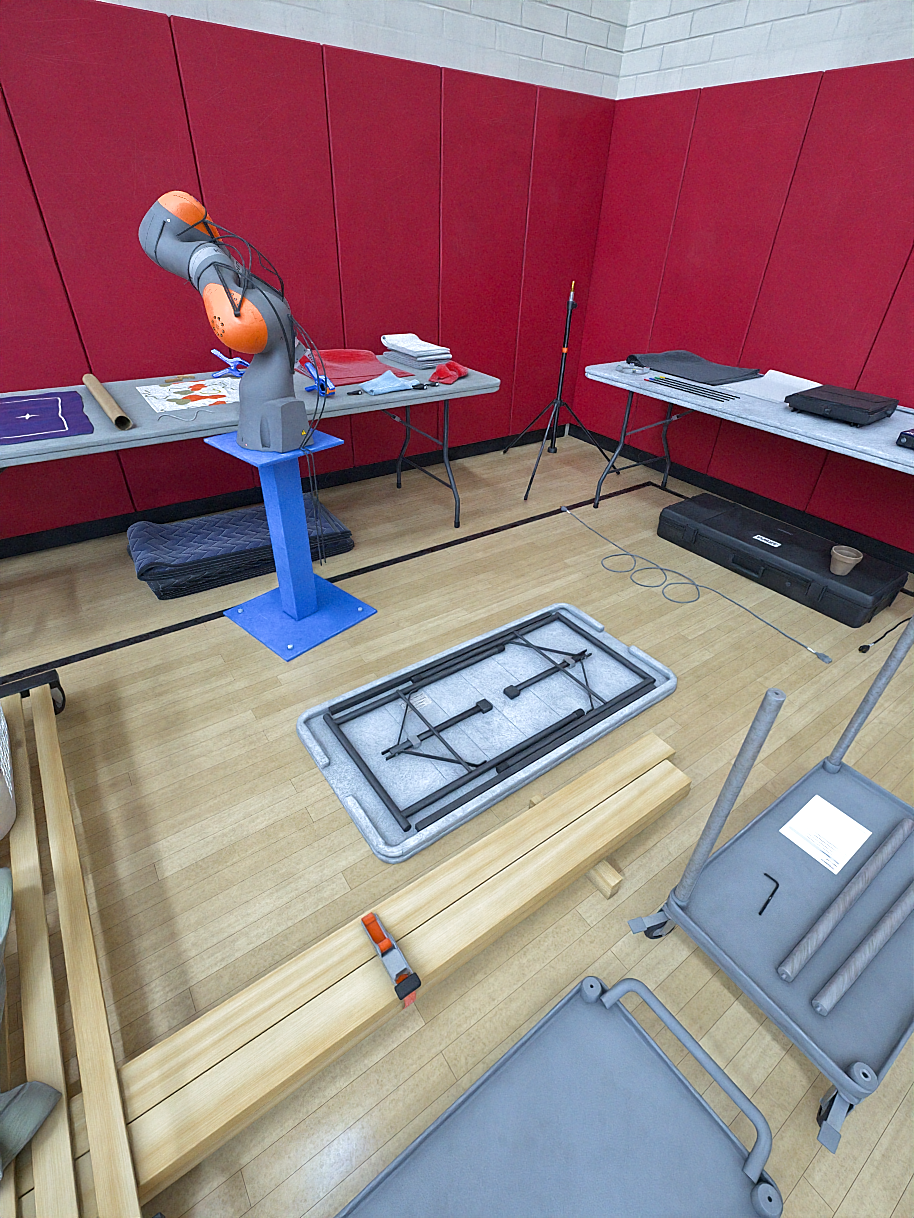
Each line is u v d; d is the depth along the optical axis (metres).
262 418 1.801
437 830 1.495
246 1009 1.065
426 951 1.160
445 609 2.403
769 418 2.296
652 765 1.575
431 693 1.948
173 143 2.234
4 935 1.033
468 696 1.944
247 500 3.153
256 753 1.739
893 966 1.170
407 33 2.552
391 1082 1.095
